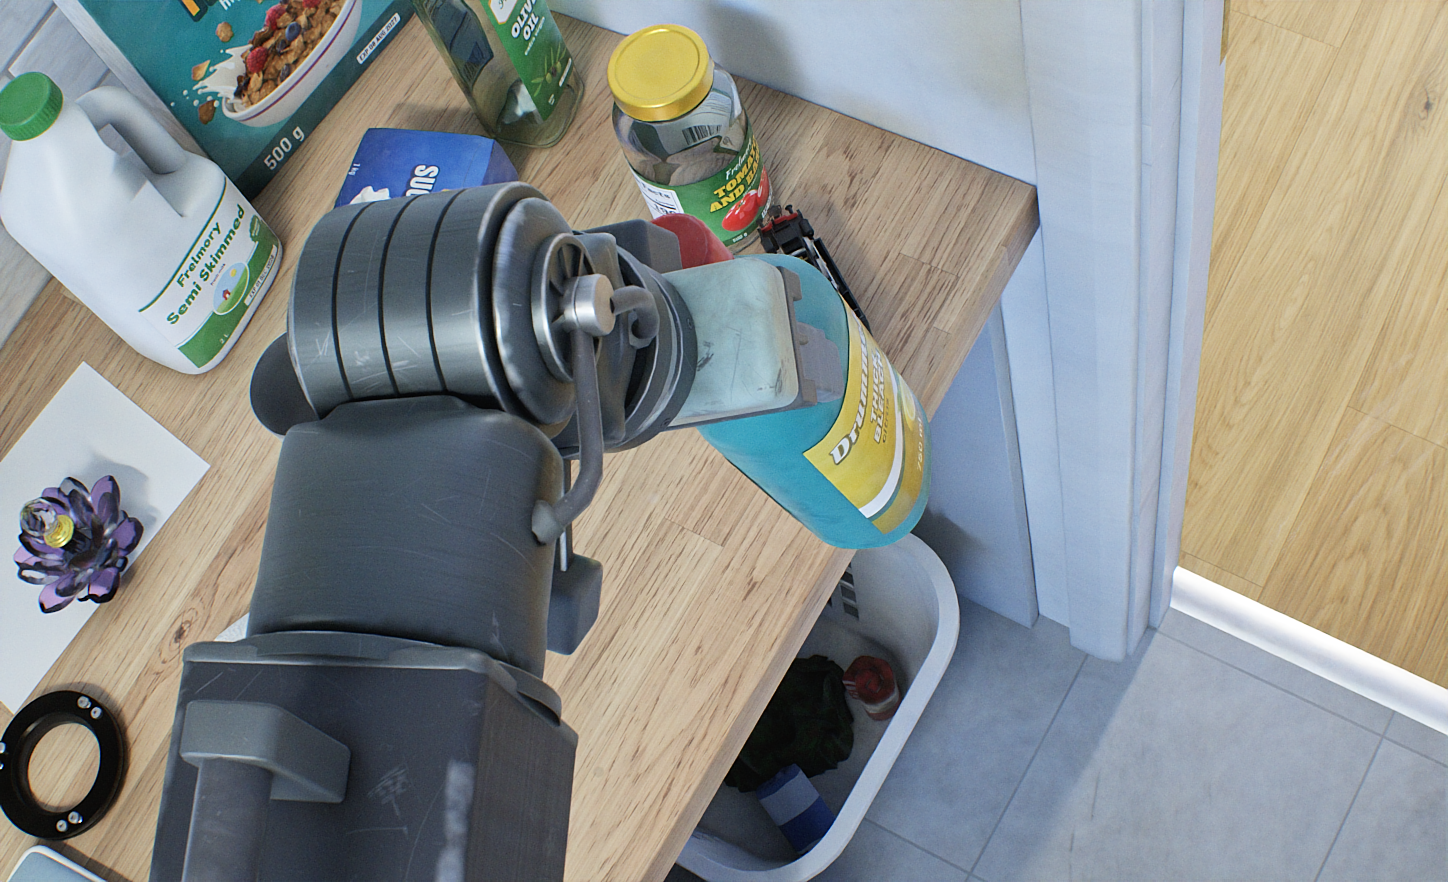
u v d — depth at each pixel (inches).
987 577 69.22
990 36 35.83
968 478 59.63
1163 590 67.29
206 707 12.65
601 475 16.13
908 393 31.84
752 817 71.67
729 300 20.94
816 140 42.35
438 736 13.76
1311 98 80.55
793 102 42.99
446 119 45.22
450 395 16.09
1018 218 40.20
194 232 40.38
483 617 14.88
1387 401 73.30
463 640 14.68
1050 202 39.38
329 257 16.35
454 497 15.10
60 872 37.41
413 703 13.93
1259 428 74.15
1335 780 67.02
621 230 21.78
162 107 41.53
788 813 68.81
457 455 15.27
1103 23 32.10
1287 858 66.16
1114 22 31.98
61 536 40.02
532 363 16.17
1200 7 33.54
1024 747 70.57
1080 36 32.74
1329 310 75.73
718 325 20.97
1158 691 70.29
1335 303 75.81
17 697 40.62
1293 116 80.35
